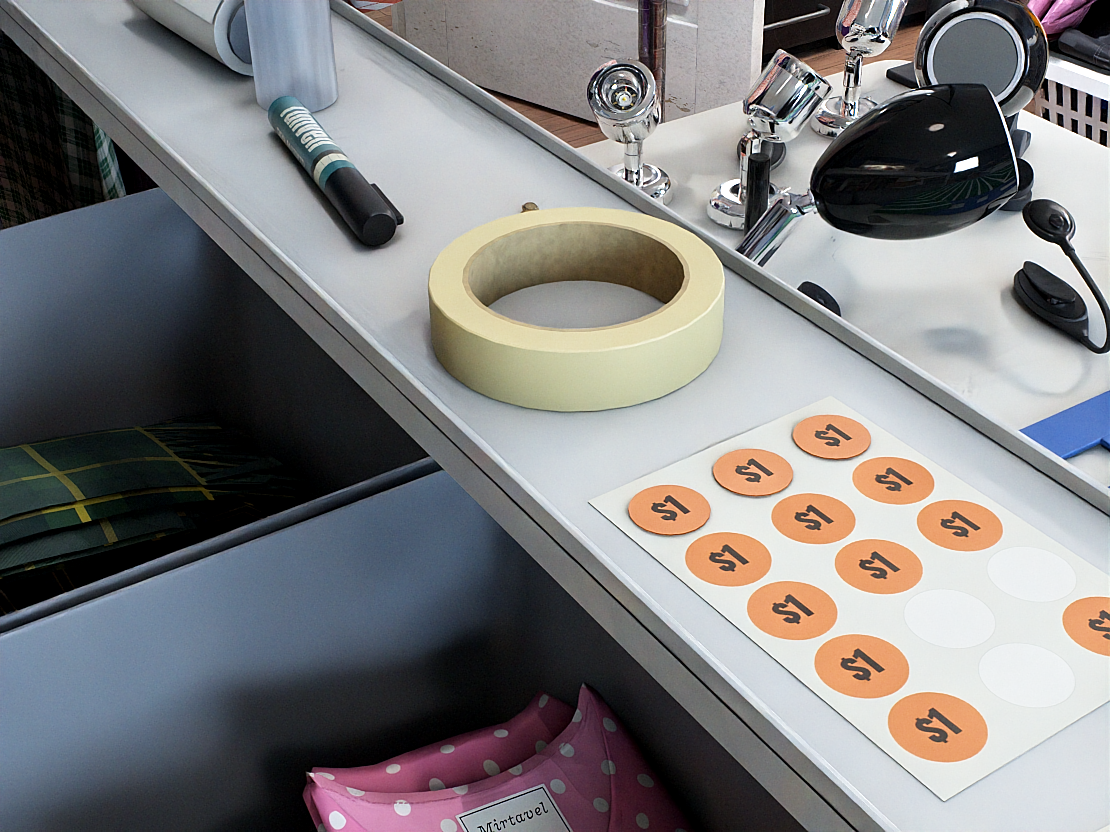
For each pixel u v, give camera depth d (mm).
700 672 435
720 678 427
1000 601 458
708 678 432
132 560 983
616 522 491
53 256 1075
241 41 771
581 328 587
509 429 535
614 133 1155
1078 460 937
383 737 876
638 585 457
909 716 421
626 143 1169
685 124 1336
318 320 605
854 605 458
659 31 1650
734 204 1177
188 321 1150
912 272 1124
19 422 1112
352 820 688
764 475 508
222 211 663
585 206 668
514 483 500
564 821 731
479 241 593
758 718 416
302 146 689
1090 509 493
